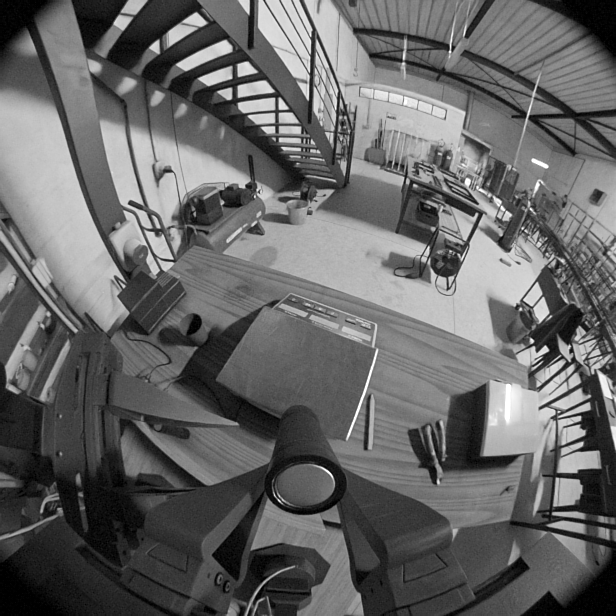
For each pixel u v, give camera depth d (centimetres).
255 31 34.8
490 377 50.5
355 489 5.9
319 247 233.3
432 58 212.1
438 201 295.8
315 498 5.3
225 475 34.1
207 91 103.3
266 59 62.1
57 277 68.9
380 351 58.1
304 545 28.3
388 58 331.3
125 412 8.2
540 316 183.5
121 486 5.5
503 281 222.6
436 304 189.1
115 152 75.4
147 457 39.4
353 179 388.9
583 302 167.0
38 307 54.2
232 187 180.7
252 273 75.5
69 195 56.6
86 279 98.0
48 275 22.9
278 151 266.2
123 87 39.9
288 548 27.0
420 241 255.9
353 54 266.7
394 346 59.0
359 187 359.8
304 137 194.8
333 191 337.2
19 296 27.0
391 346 59.0
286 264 214.7
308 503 5.3
